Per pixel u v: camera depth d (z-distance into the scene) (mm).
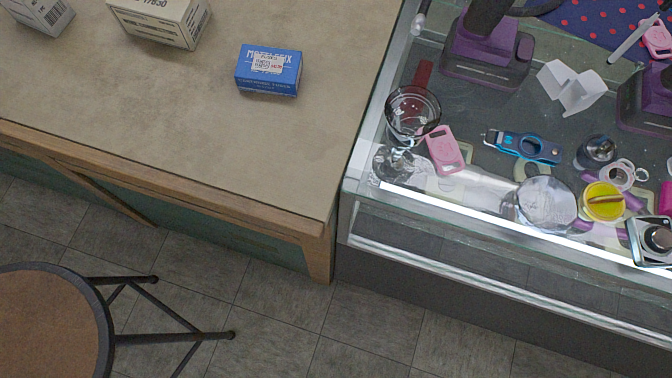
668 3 535
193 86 631
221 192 579
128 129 607
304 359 1400
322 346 1413
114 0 599
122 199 1162
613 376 1396
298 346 1412
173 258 1499
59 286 781
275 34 662
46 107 617
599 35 668
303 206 574
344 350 1410
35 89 626
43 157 896
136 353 1399
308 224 566
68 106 618
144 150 597
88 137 602
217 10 675
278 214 570
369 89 633
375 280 1176
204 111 618
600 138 545
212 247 1513
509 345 1422
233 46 654
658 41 653
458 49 587
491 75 608
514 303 886
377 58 650
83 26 662
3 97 621
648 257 541
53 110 615
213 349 1406
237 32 662
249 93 628
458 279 852
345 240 854
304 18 672
